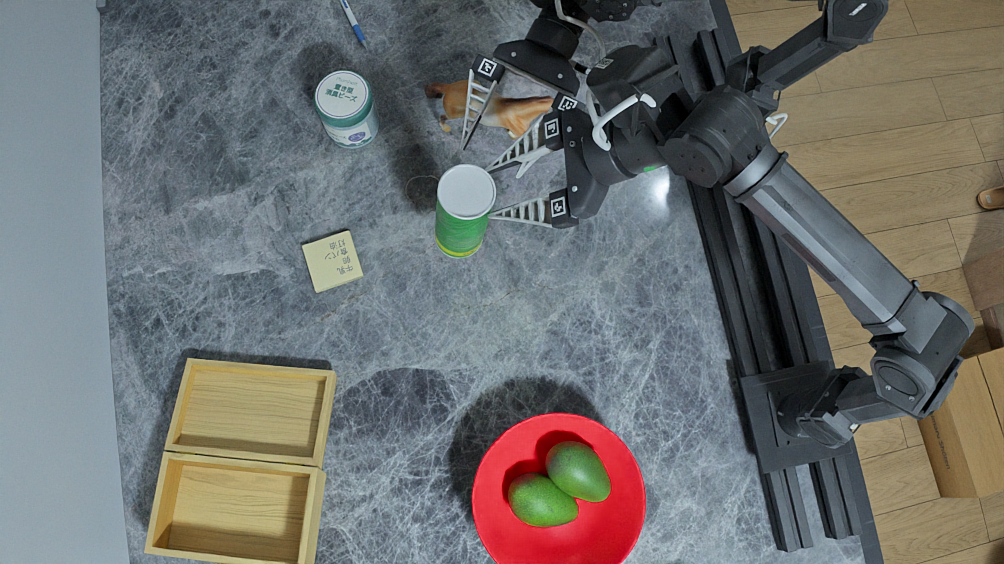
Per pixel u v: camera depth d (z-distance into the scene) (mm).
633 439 1080
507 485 1025
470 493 1059
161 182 1169
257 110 1201
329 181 1172
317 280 1120
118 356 1100
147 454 1065
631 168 726
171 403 1084
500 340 1113
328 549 1037
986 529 1868
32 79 983
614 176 739
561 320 1122
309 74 1218
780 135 2138
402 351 1108
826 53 859
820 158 2123
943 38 2234
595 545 996
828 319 2006
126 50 1228
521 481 988
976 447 1755
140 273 1132
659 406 1092
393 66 1222
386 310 1122
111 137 1188
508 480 1026
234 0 1252
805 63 890
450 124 1198
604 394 1095
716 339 1117
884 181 2108
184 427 1047
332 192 1167
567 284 1135
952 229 2075
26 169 937
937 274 2041
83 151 1116
